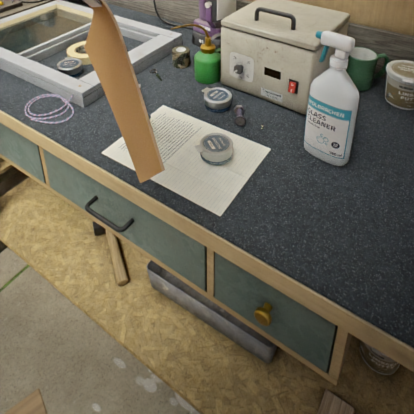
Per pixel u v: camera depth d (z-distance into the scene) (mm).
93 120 968
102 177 829
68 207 1626
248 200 746
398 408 1041
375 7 1120
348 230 688
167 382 1094
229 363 1132
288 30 972
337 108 778
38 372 1265
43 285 1518
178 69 1194
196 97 1058
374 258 640
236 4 1350
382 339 548
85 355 1307
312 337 657
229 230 687
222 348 1166
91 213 869
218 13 1218
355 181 789
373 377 1102
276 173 809
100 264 1402
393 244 663
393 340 539
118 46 626
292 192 764
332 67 773
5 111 1003
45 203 1644
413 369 535
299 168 821
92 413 1173
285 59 959
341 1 1168
